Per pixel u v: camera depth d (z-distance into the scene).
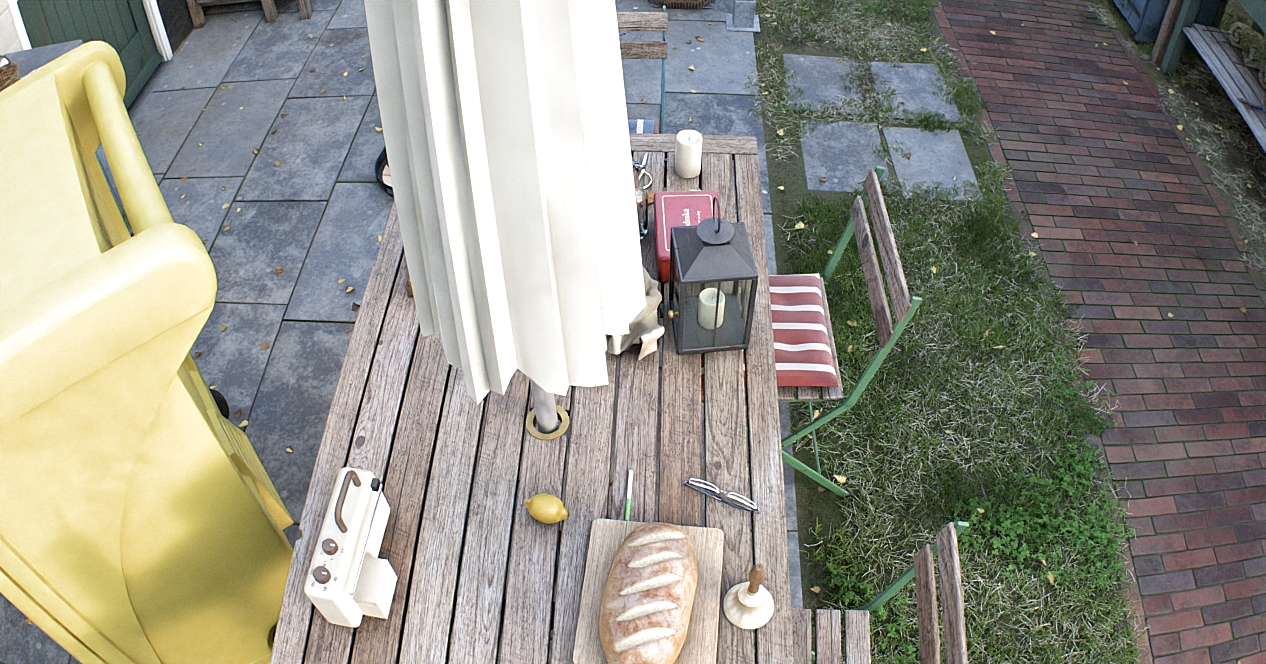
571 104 0.970
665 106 3.485
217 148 3.303
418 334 1.763
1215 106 3.711
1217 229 3.121
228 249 2.923
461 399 1.642
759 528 1.480
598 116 1.057
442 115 0.946
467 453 1.564
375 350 1.727
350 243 2.949
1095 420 2.501
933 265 2.929
